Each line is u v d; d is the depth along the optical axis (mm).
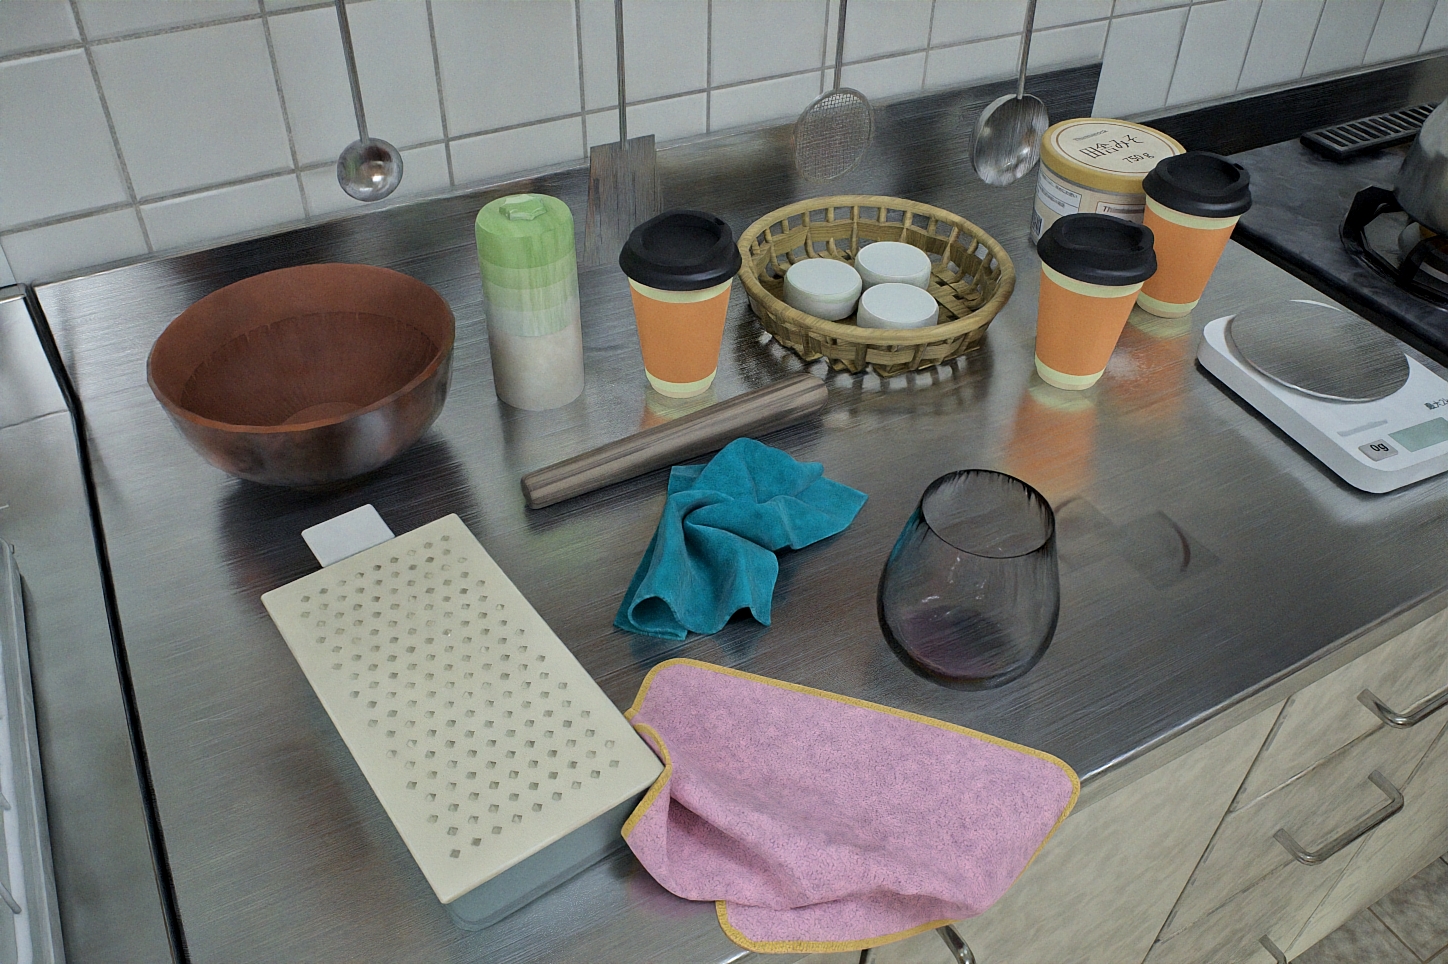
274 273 775
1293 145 1186
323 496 732
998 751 590
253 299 773
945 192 1073
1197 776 704
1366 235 1025
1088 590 683
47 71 680
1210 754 691
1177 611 671
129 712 602
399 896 524
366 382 792
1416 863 1321
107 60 693
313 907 518
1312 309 874
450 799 505
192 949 500
